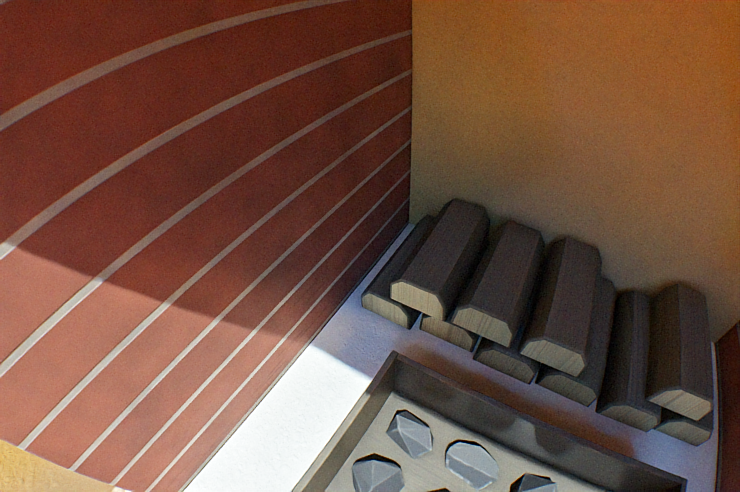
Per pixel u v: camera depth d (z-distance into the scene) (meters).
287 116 0.325
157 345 0.280
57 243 0.178
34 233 0.162
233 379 0.397
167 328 0.285
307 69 0.321
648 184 0.392
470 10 0.398
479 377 0.471
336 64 0.354
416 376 0.393
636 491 0.280
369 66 0.408
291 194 0.376
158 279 0.261
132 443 0.278
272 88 0.294
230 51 0.240
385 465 0.370
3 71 0.115
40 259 0.169
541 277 0.511
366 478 0.356
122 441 0.266
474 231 0.537
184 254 0.278
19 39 0.115
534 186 0.517
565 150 0.448
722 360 0.388
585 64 0.356
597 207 0.467
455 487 0.355
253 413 0.455
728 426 0.306
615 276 0.513
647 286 0.480
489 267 0.475
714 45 0.234
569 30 0.341
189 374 0.327
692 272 0.409
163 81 0.205
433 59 0.480
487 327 0.437
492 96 0.466
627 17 0.286
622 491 0.297
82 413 0.221
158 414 0.301
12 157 0.137
